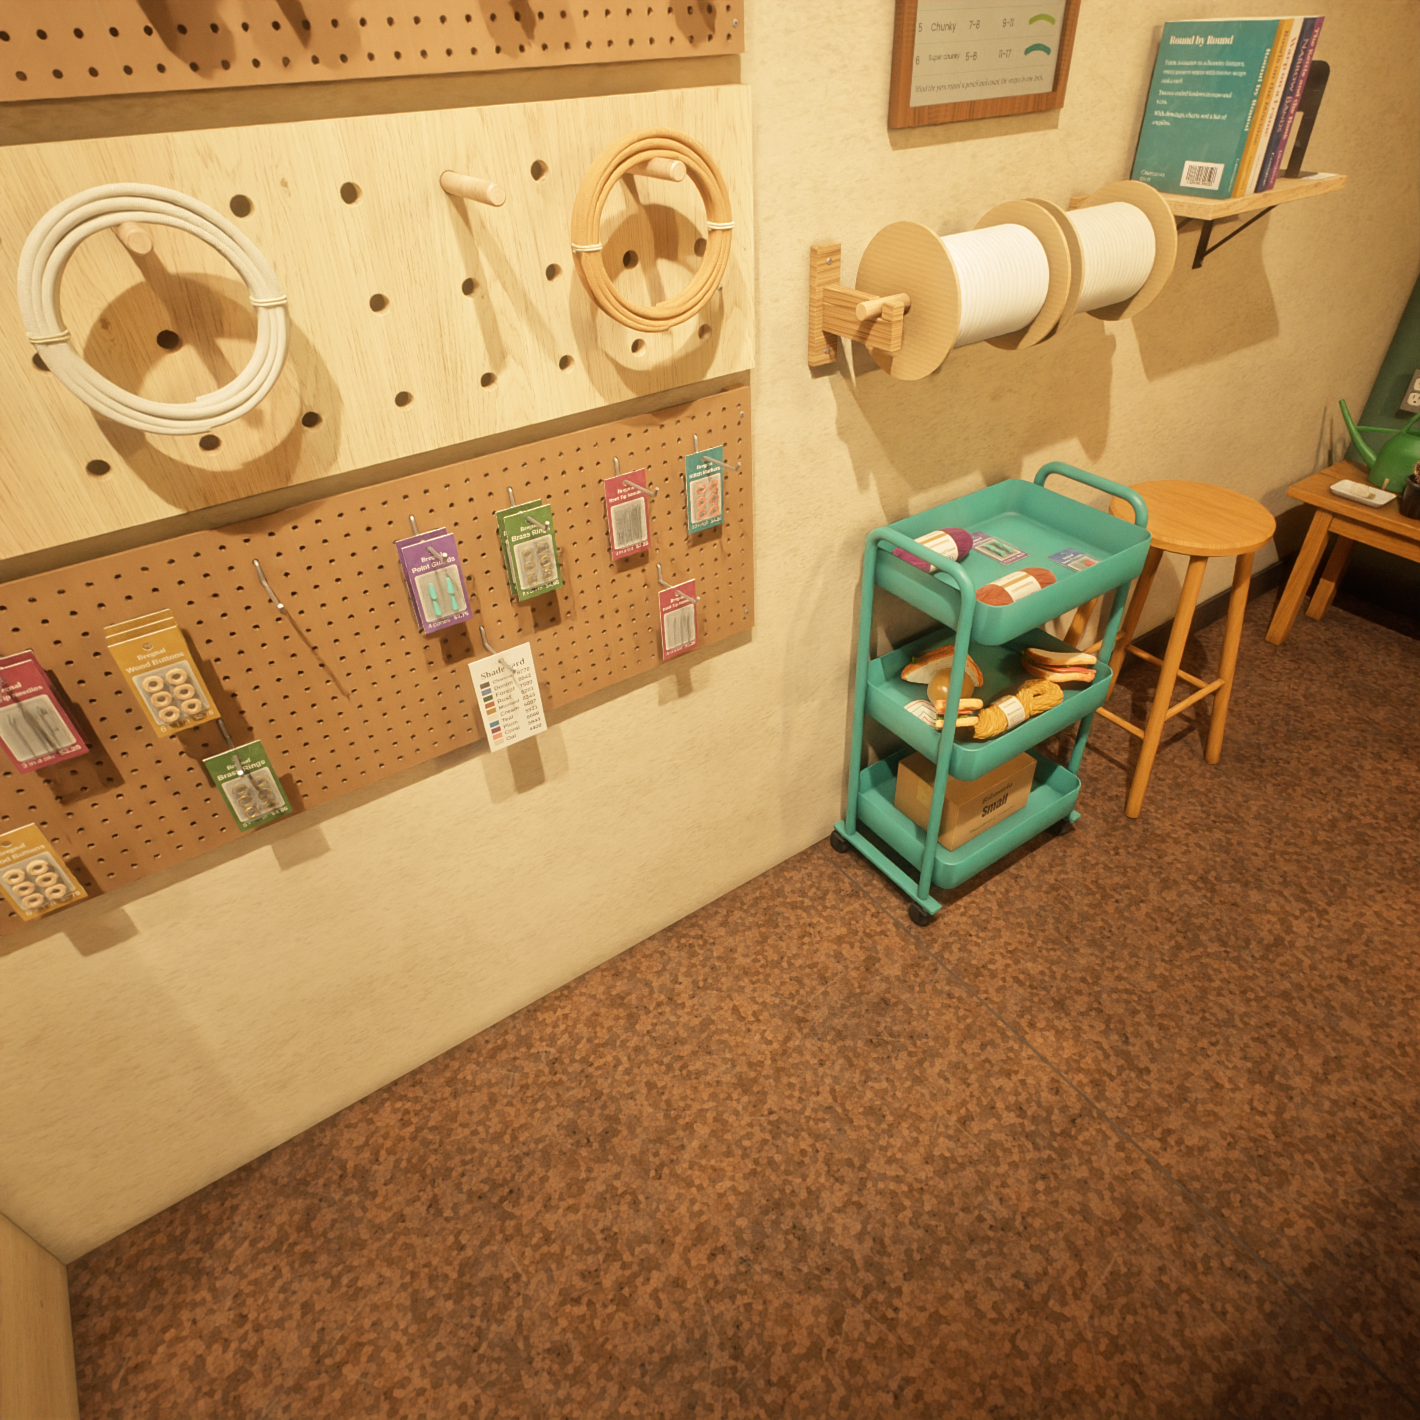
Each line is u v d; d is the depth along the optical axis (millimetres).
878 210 1263
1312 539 2358
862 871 1932
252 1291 1326
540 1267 1339
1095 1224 1361
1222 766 2158
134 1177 1356
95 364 814
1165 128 1425
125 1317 1305
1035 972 1717
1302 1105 1496
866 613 1567
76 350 750
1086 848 1964
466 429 1041
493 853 1451
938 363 1202
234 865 1191
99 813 1029
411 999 1509
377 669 1141
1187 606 1778
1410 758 2158
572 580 1246
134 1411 1215
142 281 804
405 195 889
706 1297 1300
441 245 930
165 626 924
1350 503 2250
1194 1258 1320
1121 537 1564
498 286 983
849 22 1102
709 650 1506
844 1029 1635
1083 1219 1367
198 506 920
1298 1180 1402
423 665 1177
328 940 1345
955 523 1667
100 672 955
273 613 1030
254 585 1002
